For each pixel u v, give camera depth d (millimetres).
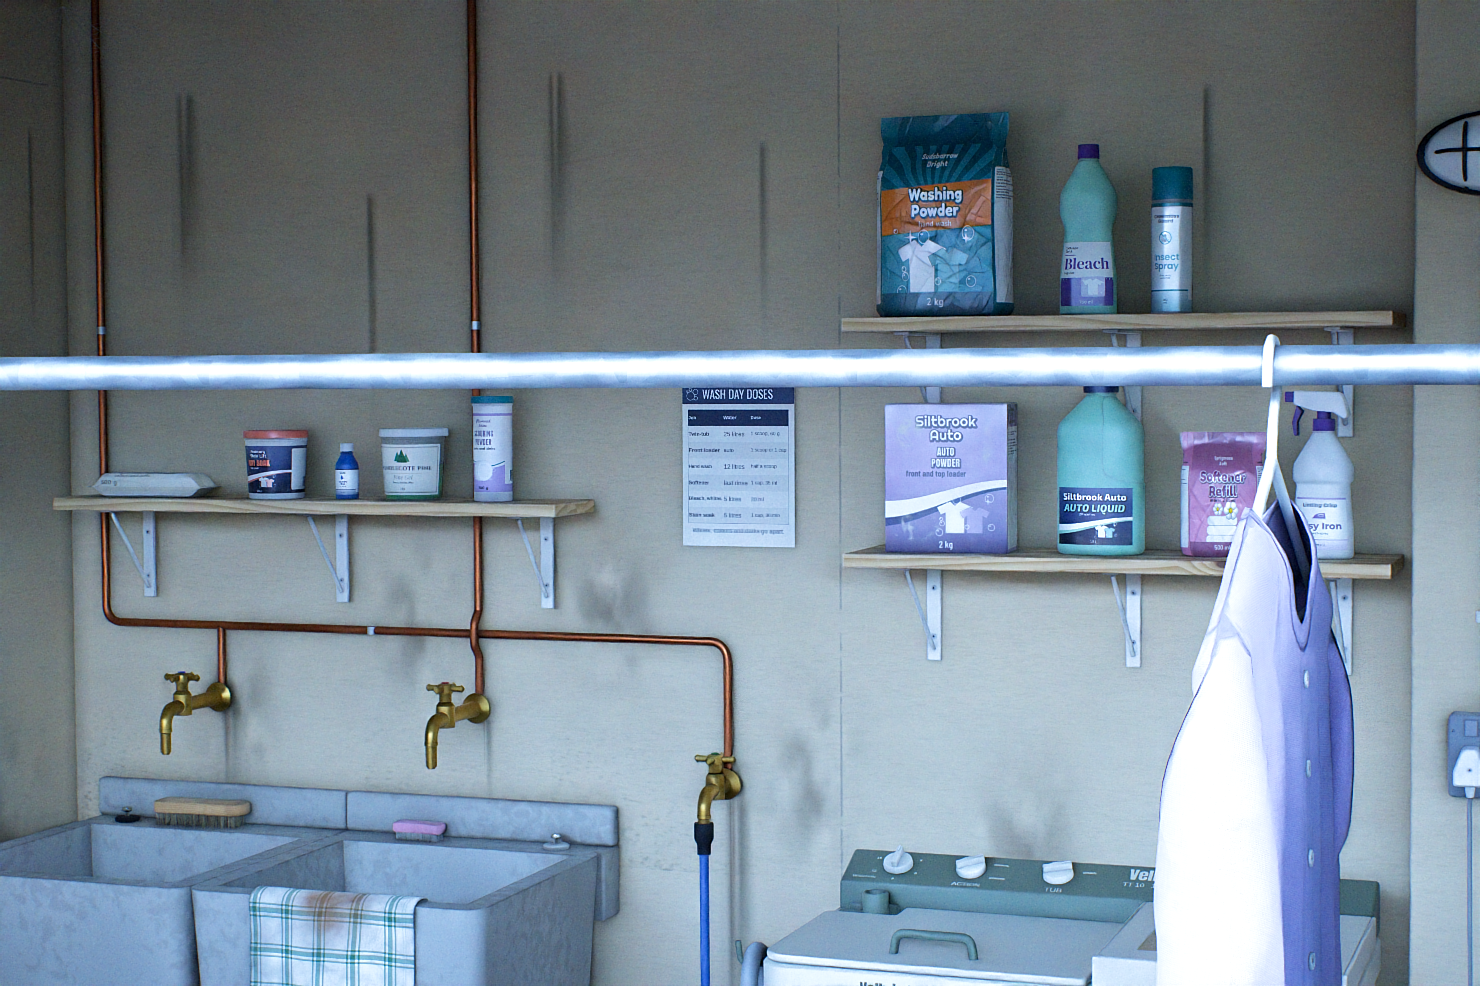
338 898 3875
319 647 4501
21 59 4507
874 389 4123
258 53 4484
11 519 4494
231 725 4571
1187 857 1322
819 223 4141
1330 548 3743
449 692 4246
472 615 4367
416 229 4394
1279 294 3891
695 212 4215
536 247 4317
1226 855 1313
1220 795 1318
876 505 4131
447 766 4425
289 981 3903
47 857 4428
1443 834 3623
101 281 4600
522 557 4355
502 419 4209
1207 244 3925
